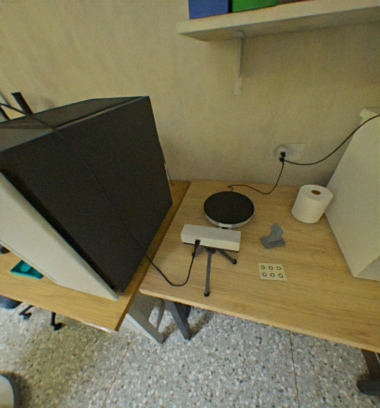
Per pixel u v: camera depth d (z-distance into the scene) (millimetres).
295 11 299
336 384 812
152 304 887
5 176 214
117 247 423
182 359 921
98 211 352
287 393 801
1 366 954
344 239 510
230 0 332
